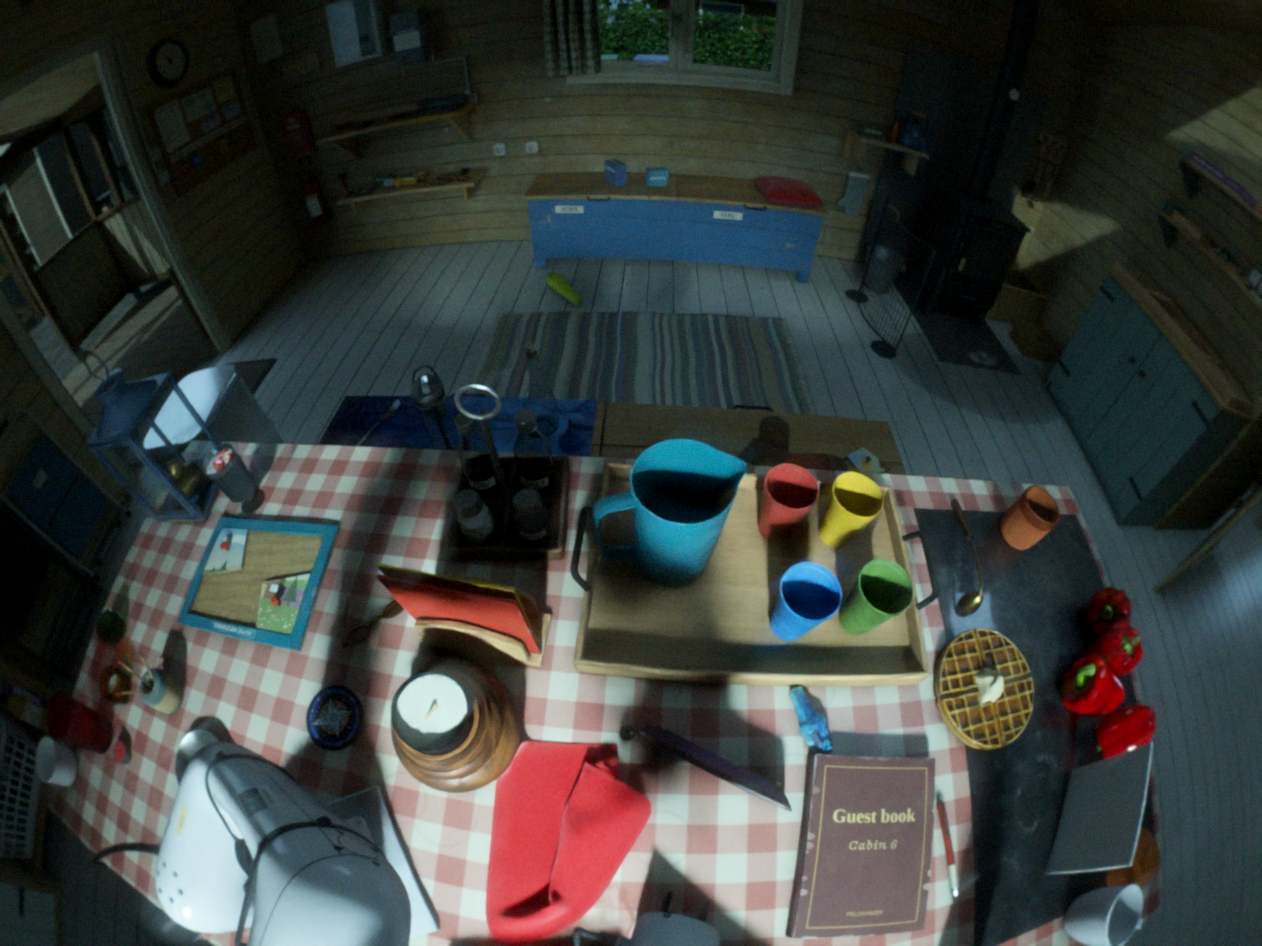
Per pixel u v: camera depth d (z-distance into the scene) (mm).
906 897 368
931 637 589
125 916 602
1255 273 708
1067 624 573
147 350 2476
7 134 1024
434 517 724
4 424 908
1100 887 305
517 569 671
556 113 2246
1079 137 1648
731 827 462
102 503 1438
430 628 543
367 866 167
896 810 436
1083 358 1743
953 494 740
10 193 1983
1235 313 895
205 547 679
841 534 641
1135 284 1321
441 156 2442
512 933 383
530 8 1766
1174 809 735
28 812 577
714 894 414
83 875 623
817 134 2194
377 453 806
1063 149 1796
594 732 536
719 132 2272
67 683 1070
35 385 1068
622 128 2303
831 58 1835
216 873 200
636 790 483
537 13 1790
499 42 1914
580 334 2226
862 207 2492
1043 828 393
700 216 2327
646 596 639
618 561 672
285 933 121
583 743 528
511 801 481
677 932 285
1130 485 1444
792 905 390
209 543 673
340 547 689
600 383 2012
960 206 1898
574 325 2267
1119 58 1064
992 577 638
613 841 449
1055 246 2130
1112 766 355
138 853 346
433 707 447
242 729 502
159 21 1019
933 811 428
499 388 2002
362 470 783
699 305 2389
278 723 515
